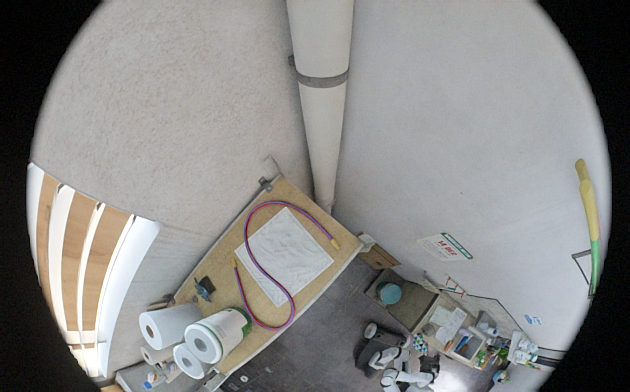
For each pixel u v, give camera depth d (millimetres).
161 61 128
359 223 1382
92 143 91
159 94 163
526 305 299
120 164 160
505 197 263
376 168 636
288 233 557
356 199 1030
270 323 459
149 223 323
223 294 490
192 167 319
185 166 301
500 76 125
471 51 137
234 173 456
